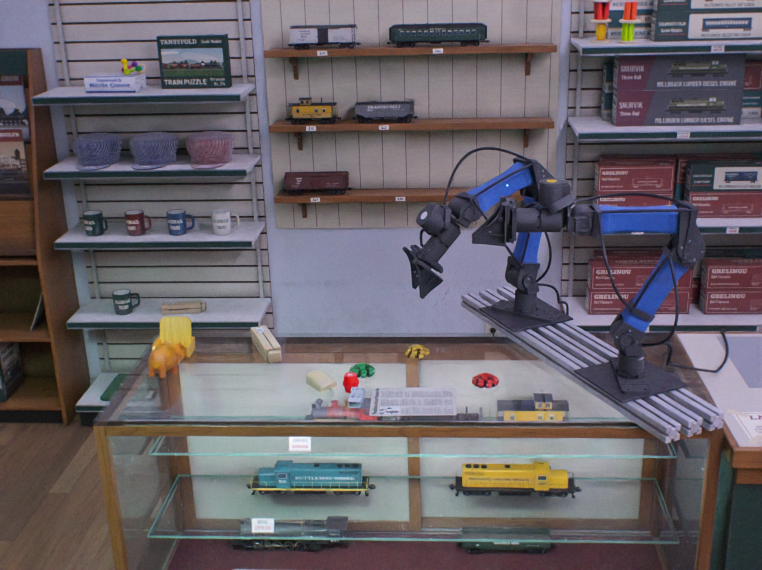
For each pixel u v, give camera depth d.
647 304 2.293
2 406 4.329
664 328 3.981
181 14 3.986
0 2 4.023
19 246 4.130
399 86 4.042
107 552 3.442
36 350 4.567
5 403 4.355
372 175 4.182
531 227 2.241
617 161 3.950
